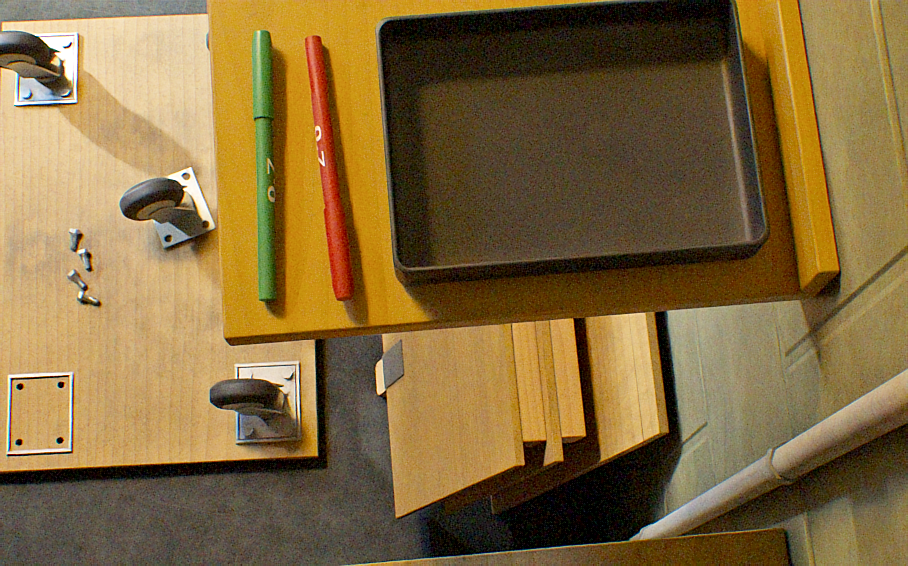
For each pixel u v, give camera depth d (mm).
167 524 1815
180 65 1941
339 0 803
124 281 1867
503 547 1815
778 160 784
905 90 615
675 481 1272
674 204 774
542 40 796
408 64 791
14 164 1903
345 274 751
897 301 647
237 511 1821
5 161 1904
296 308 759
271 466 1835
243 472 1833
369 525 1819
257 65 779
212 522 1817
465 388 1495
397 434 1754
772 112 791
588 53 794
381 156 781
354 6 802
